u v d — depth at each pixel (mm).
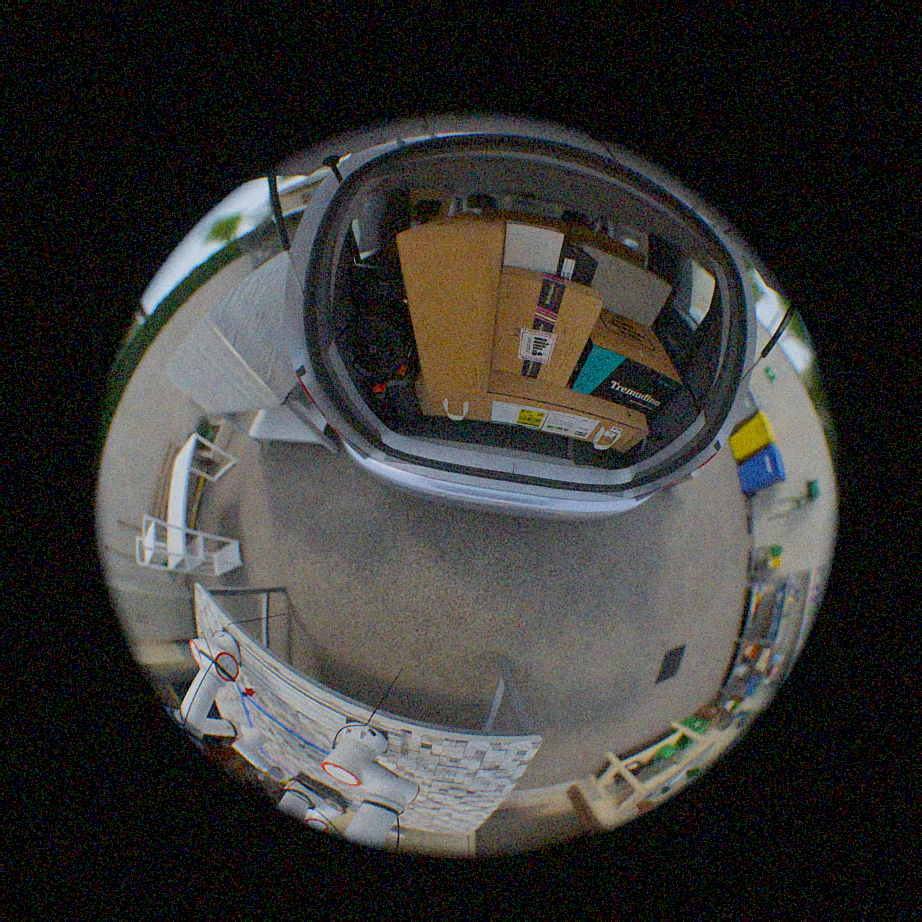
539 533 1410
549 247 357
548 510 879
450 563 1360
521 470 888
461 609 1268
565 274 433
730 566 1174
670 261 326
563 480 875
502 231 227
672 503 1446
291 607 1220
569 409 756
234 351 472
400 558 1369
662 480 713
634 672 1010
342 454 1602
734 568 1154
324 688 456
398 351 625
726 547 1255
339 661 1111
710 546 1287
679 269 314
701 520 1379
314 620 1204
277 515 1447
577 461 902
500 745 359
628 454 924
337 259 311
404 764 310
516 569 1343
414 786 171
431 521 1443
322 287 339
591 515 873
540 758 767
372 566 1349
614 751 644
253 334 524
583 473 881
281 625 1158
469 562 1361
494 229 234
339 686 1033
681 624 1088
